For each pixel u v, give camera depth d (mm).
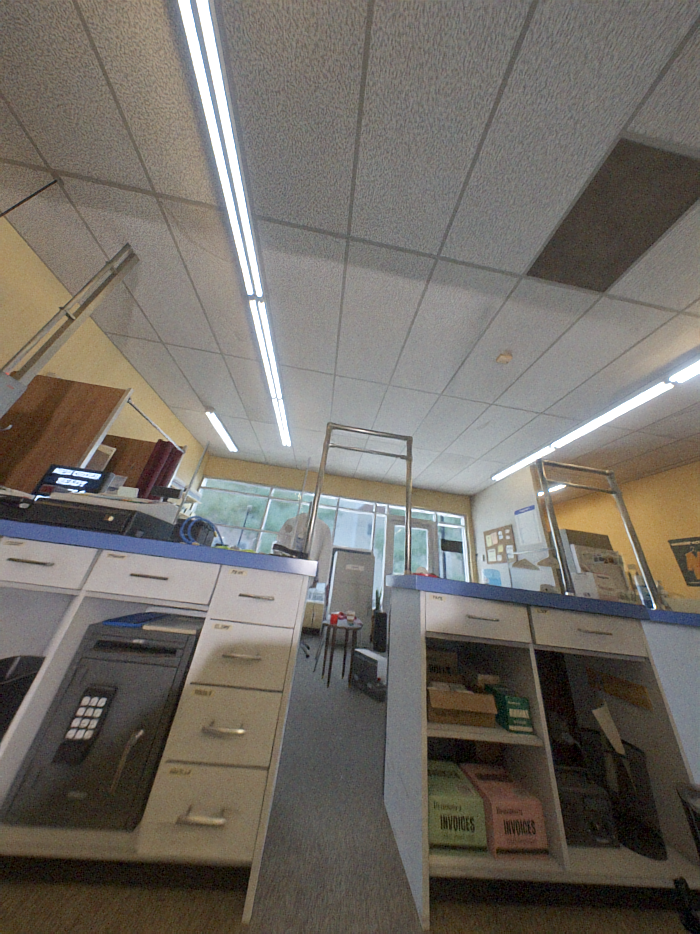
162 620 1058
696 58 977
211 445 4694
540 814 871
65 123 1318
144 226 1690
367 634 3685
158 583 963
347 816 1008
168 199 1547
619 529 4101
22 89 1235
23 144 1407
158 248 1801
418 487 5379
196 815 735
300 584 1025
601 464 3700
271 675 891
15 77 1205
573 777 1016
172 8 1009
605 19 932
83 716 824
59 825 736
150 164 1419
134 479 2598
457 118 1163
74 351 2316
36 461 1652
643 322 1867
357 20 988
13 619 1042
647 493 3816
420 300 1910
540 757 935
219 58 1070
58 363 2204
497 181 1323
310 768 1235
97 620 1010
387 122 1196
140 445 2760
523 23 956
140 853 694
